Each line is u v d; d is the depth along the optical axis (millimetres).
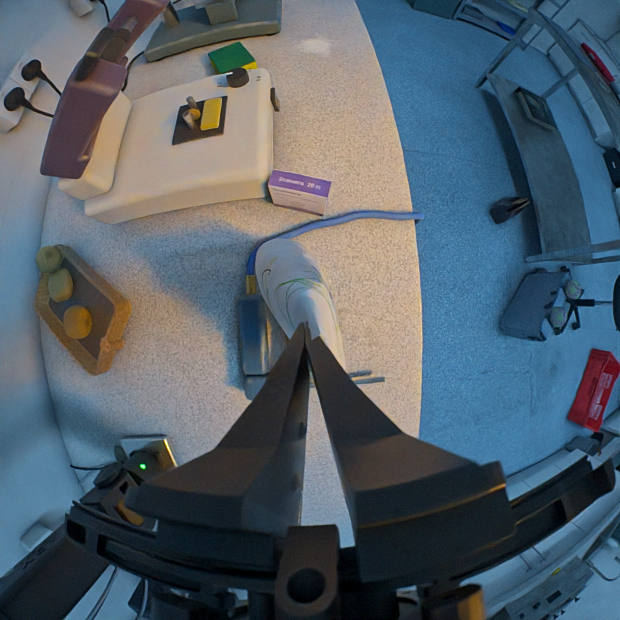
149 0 72
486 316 1239
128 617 189
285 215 303
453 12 1093
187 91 221
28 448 215
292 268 158
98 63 70
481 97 1202
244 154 226
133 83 287
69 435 303
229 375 307
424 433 1249
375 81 299
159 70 288
